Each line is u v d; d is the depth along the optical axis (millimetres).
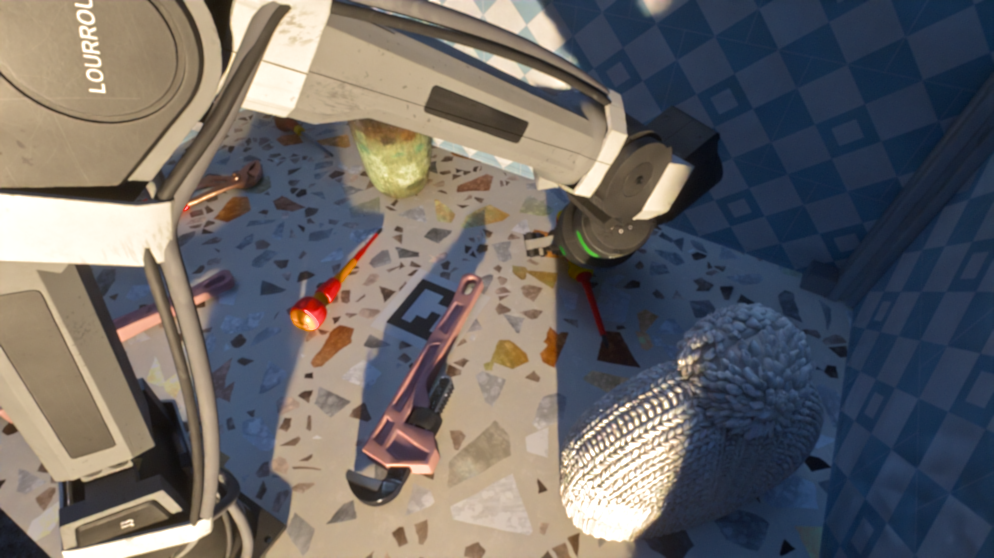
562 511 416
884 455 365
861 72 436
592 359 516
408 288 579
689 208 617
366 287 580
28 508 416
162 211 156
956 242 397
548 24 551
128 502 249
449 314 535
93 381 211
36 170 137
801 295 574
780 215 562
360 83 189
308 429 463
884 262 508
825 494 426
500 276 592
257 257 611
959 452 287
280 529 401
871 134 464
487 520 411
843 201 517
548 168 286
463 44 193
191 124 152
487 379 499
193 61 140
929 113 431
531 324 545
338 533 404
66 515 239
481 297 570
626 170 304
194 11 134
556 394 489
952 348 339
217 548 349
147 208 152
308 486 429
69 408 214
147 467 293
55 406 209
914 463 325
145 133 145
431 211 670
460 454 448
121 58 131
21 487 427
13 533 1112
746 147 531
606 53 540
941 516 279
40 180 139
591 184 307
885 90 436
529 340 531
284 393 488
